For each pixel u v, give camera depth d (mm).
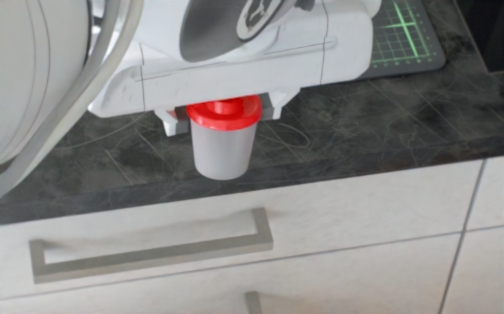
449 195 1137
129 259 1049
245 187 1032
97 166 1010
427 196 1131
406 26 1129
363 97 1074
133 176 1005
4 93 409
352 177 1052
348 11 835
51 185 995
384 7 1144
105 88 822
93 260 1046
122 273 1121
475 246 1210
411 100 1074
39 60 427
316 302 1226
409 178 1104
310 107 1063
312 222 1124
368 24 847
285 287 1194
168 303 1173
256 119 900
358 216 1132
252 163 1020
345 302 1237
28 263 1081
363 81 1086
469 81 1092
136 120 1044
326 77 883
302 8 781
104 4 653
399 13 1140
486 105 1075
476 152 1062
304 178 1039
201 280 1156
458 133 1052
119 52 477
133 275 1127
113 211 1051
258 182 1030
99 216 1052
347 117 1058
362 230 1150
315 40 850
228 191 1031
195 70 839
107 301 1149
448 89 1085
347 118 1057
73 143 1024
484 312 1309
